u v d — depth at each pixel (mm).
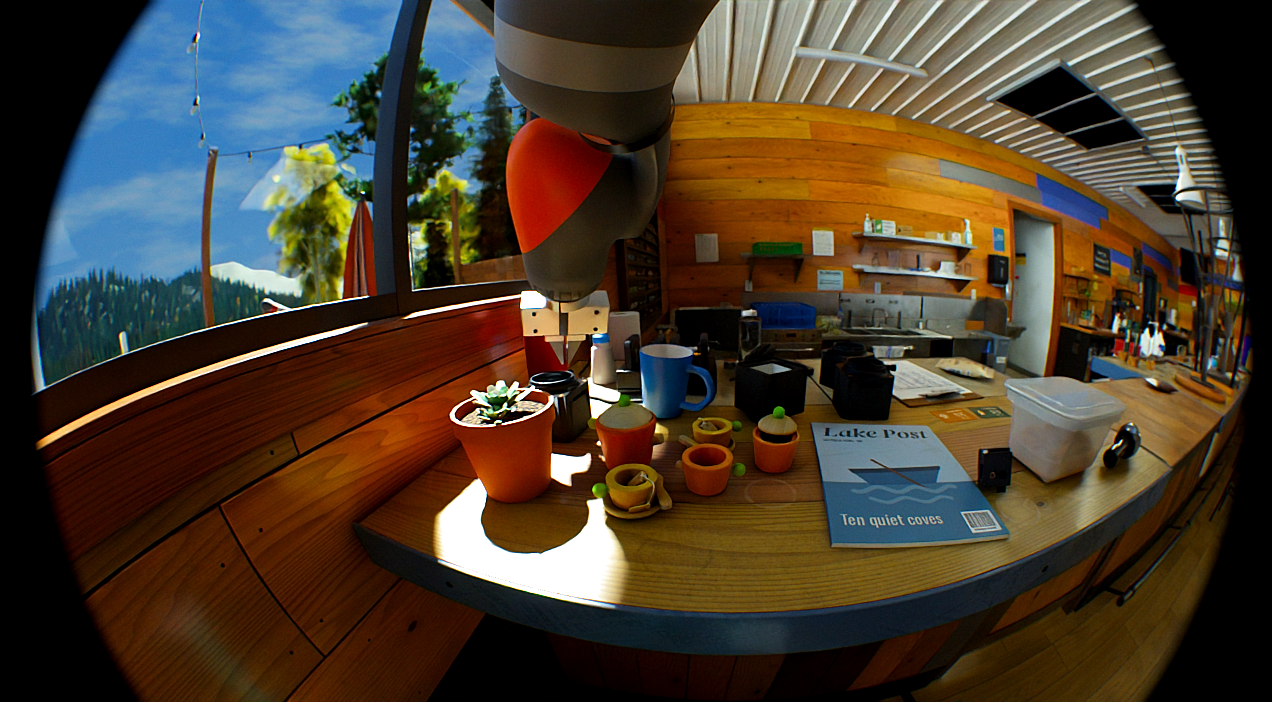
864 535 248
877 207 2766
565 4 108
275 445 202
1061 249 2124
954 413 453
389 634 282
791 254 2702
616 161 302
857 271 2917
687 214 3177
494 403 347
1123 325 1619
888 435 418
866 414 488
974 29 789
